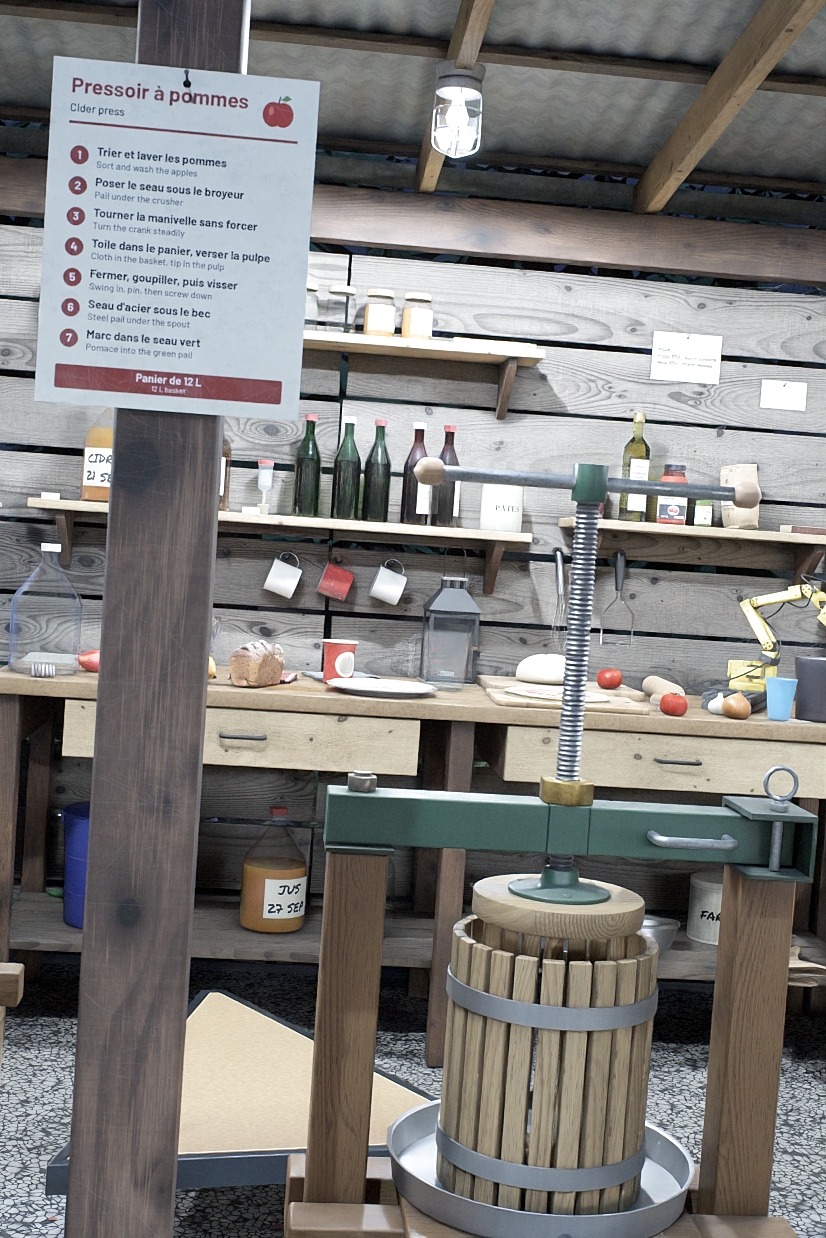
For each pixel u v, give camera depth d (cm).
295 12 335.7
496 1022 174.3
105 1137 129.8
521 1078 173.0
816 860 424.5
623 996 174.2
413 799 178.6
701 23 332.3
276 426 409.7
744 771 359.3
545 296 414.1
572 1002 172.0
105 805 128.3
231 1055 297.7
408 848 419.1
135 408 126.3
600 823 180.7
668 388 418.4
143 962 129.3
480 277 412.3
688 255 408.2
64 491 405.7
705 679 423.8
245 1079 285.1
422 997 413.9
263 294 126.7
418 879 411.7
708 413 419.7
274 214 126.4
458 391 413.4
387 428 412.2
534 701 357.2
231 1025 315.9
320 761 350.4
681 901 426.7
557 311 414.6
